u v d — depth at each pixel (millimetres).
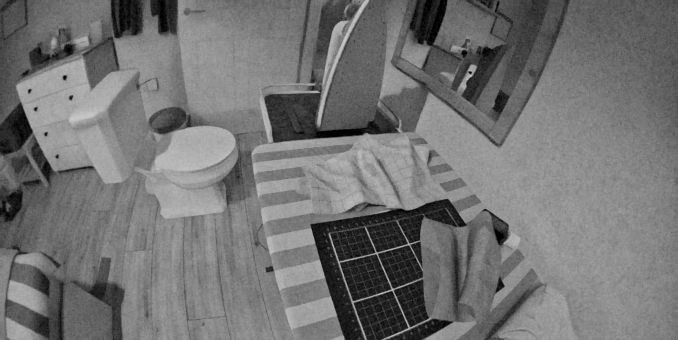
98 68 889
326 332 184
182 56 1207
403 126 646
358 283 229
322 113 411
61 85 685
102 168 629
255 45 1388
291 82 1690
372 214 309
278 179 332
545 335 122
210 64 1337
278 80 1639
